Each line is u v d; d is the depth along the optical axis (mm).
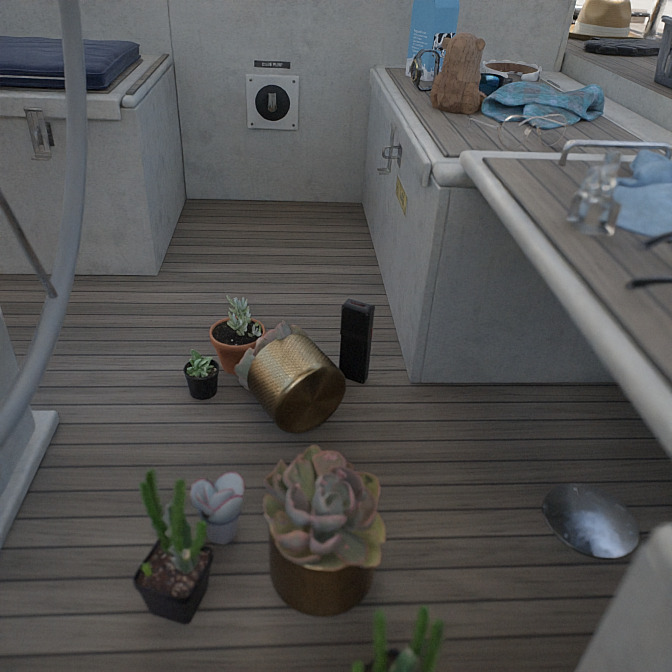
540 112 1206
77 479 930
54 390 1100
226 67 1676
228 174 1845
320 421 1044
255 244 1643
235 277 1485
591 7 1930
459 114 1234
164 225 1547
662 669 382
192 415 1063
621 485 977
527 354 1147
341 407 1101
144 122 1327
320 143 1811
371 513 760
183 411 1071
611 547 869
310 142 1807
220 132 1773
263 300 1401
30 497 897
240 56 1663
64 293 837
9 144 1272
